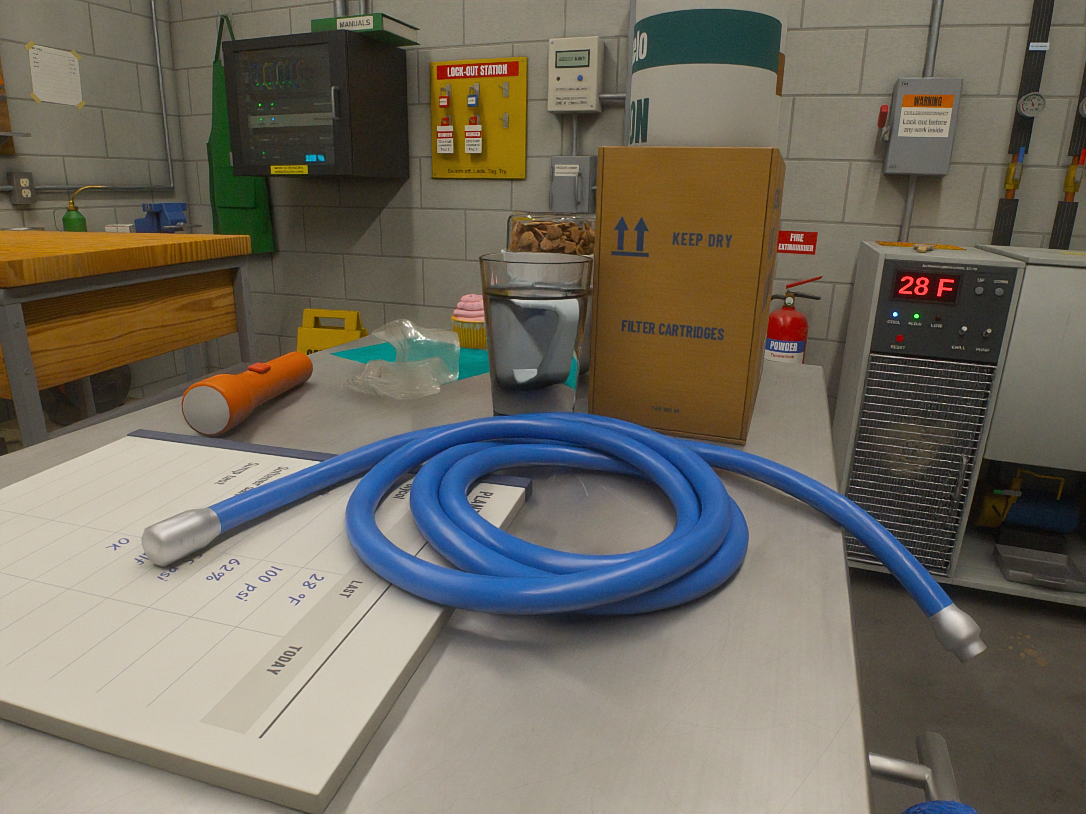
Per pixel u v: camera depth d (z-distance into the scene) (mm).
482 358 709
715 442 482
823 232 2241
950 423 1731
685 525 329
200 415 465
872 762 300
